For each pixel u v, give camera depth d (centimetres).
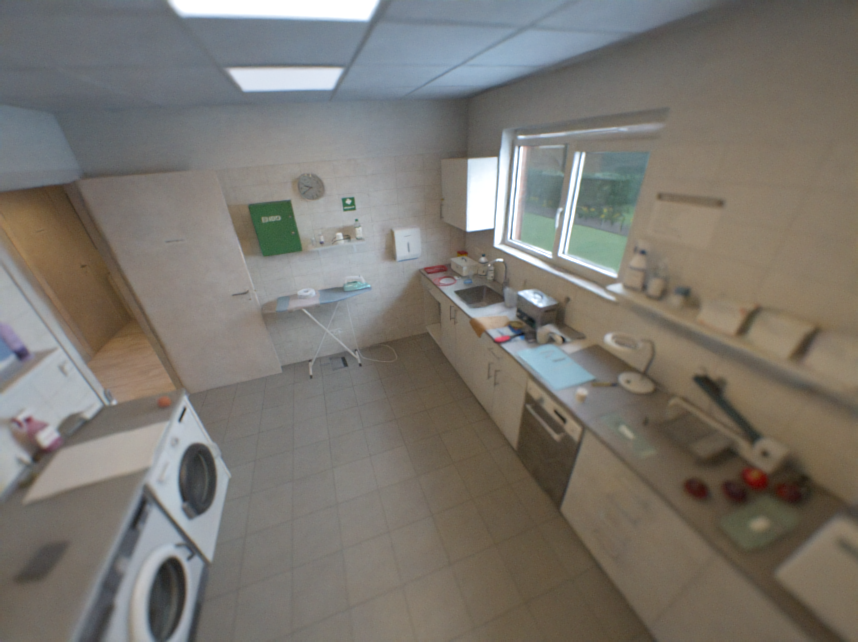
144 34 101.8
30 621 94.3
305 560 184.0
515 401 216.3
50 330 177.3
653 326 169.5
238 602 167.5
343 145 280.9
